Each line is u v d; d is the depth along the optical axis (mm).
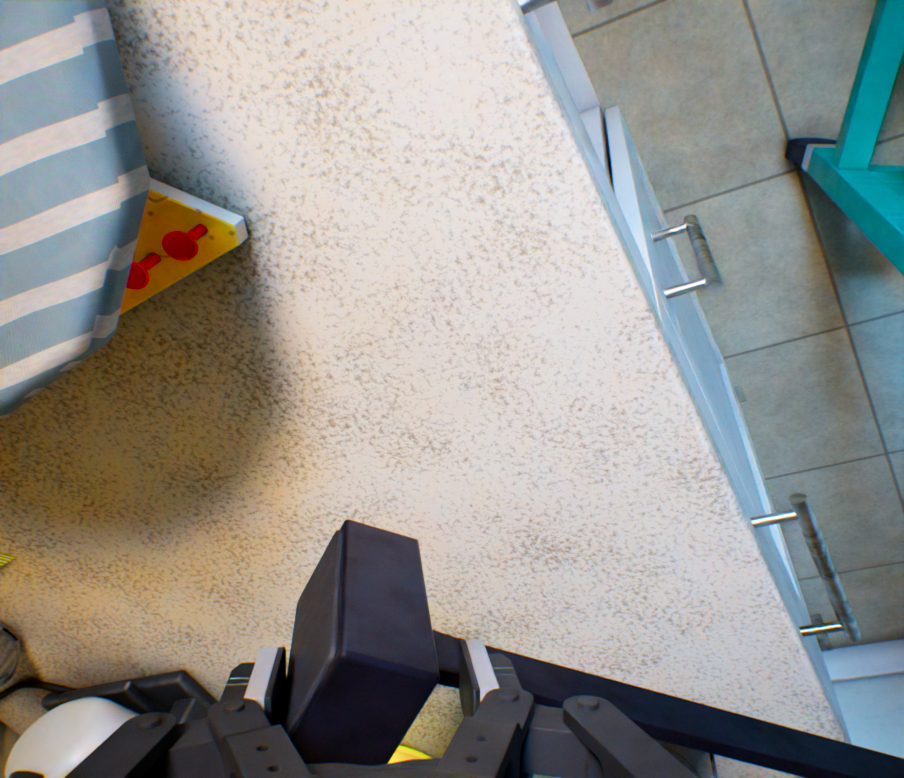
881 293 1270
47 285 265
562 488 433
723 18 1070
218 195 357
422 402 410
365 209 352
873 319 1297
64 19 216
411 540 293
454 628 512
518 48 307
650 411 397
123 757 183
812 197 1194
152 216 353
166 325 401
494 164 334
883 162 1154
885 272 1249
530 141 327
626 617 487
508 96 318
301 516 469
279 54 318
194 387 422
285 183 350
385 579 257
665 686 521
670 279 848
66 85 225
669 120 1154
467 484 439
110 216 249
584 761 203
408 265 366
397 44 311
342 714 217
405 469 438
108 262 260
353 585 246
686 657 502
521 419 409
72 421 446
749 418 1436
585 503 437
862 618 1697
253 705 208
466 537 463
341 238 362
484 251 358
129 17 317
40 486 480
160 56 324
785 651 488
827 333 1321
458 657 264
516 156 331
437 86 319
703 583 463
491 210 346
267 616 527
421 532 465
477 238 354
